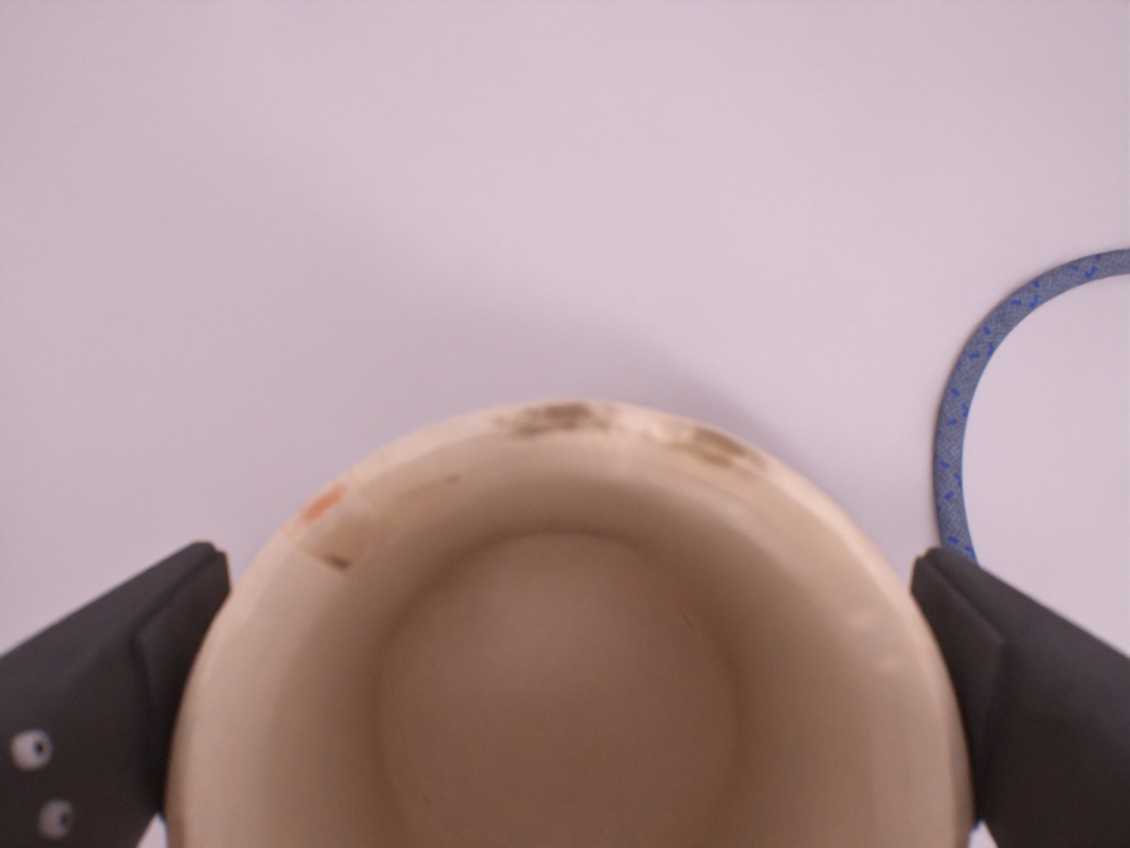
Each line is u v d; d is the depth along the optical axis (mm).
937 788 99
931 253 208
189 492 195
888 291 206
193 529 194
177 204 206
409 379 200
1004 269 207
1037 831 88
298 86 211
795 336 204
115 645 94
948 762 99
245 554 193
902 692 102
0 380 198
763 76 214
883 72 215
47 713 82
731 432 200
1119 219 210
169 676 102
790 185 210
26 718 80
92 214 205
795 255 207
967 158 212
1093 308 206
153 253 204
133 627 98
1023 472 199
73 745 84
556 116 211
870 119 213
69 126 209
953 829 98
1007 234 209
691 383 201
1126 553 197
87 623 96
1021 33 217
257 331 201
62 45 212
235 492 195
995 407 202
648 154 210
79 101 210
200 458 196
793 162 211
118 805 93
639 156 210
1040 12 218
